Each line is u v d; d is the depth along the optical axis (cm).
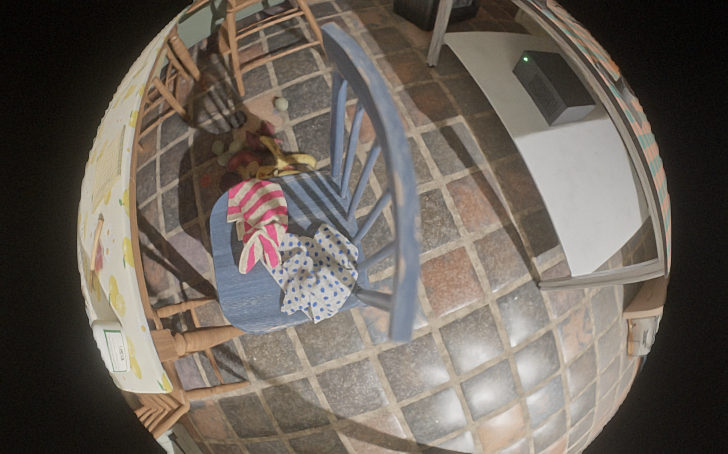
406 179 26.5
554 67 87.9
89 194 38.3
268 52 133.4
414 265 25.1
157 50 48.1
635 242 116.3
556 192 95.1
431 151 121.7
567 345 106.6
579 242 91.7
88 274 34.7
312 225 69.1
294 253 66.8
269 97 126.5
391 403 102.9
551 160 97.6
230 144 121.7
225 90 128.1
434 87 128.4
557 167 97.1
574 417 98.1
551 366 104.9
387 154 28.9
